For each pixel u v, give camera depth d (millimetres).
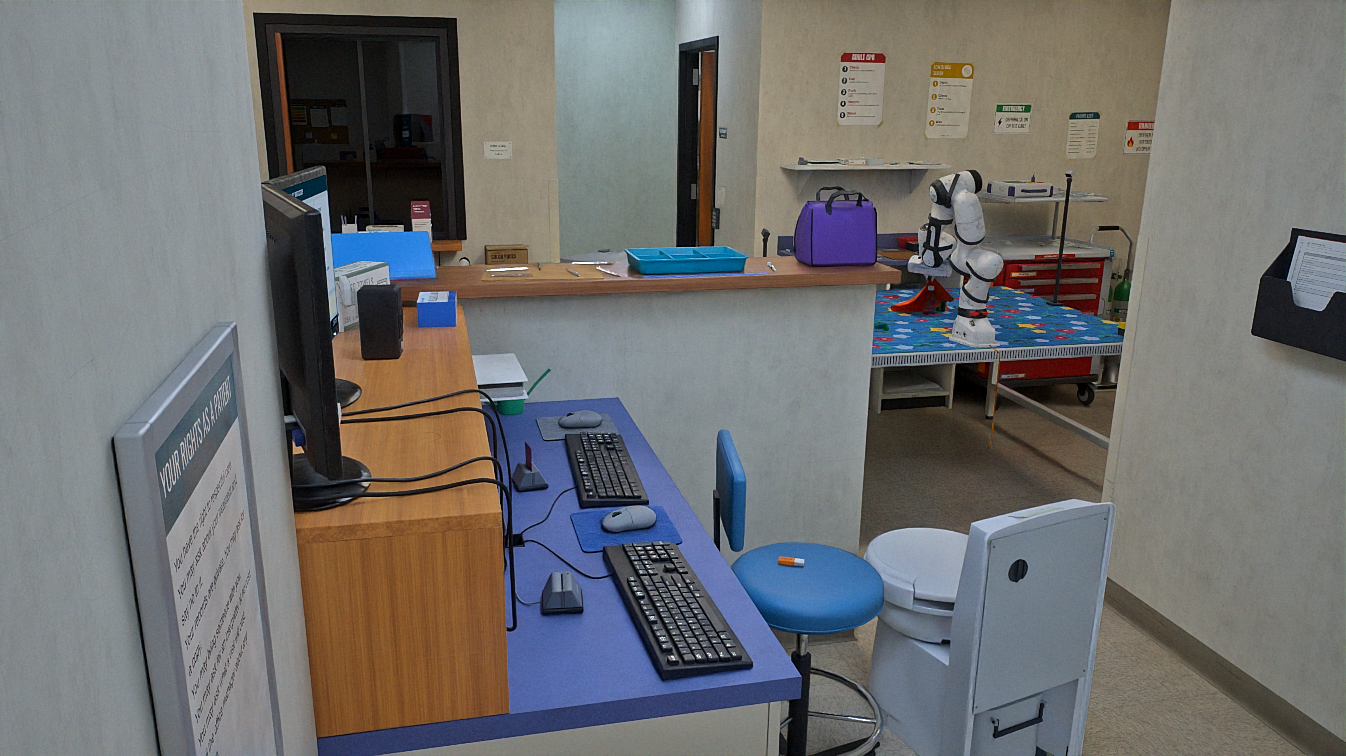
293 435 1250
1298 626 2758
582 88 7283
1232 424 2949
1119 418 3434
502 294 2656
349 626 1304
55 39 519
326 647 1305
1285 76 2702
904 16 5653
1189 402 3113
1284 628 2805
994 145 5994
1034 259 5568
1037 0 5811
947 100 5847
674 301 2856
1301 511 2728
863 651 3238
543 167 5412
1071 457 5040
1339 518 2613
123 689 569
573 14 7131
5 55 455
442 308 2362
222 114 939
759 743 1509
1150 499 3309
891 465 4907
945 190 4045
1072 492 4584
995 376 5567
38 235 482
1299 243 2675
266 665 924
